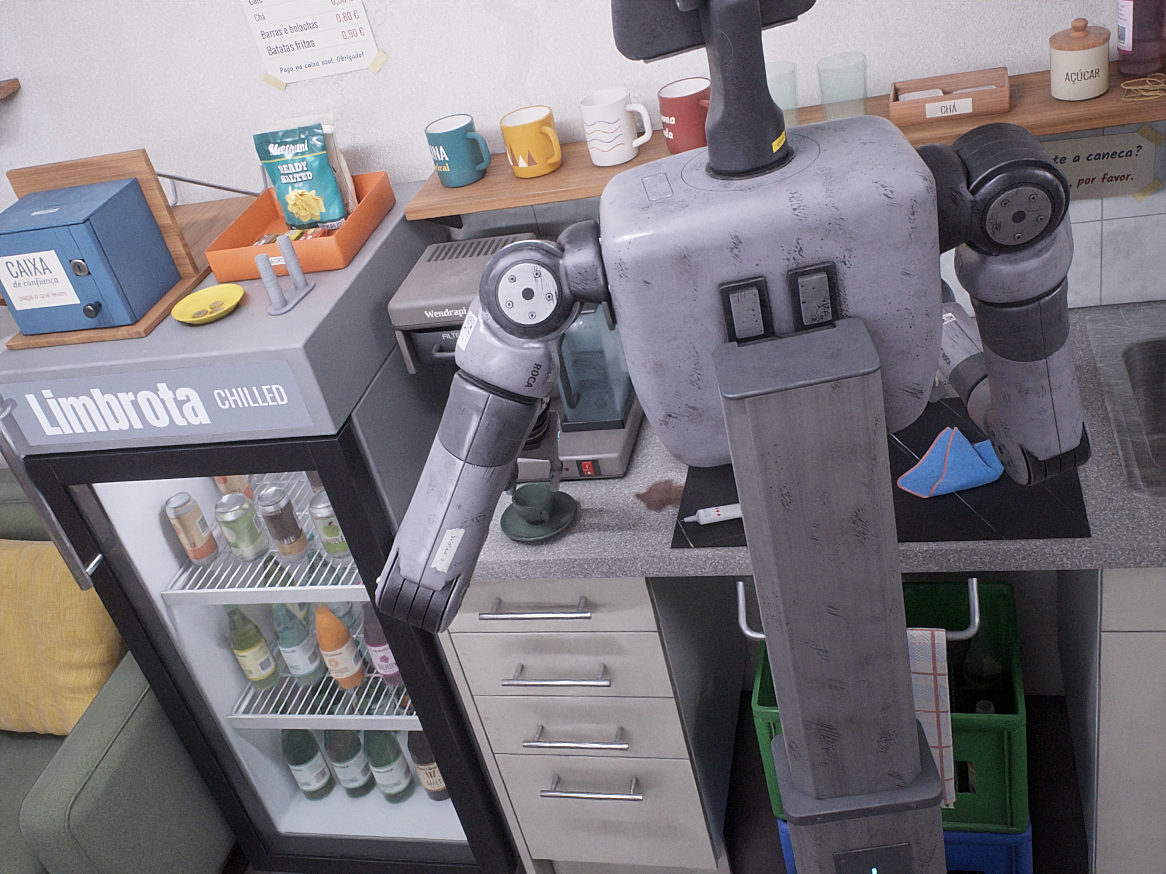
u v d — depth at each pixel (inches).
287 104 80.97
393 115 79.60
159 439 69.29
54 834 77.23
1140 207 71.56
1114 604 61.90
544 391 45.79
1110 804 70.14
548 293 43.97
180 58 80.87
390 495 71.80
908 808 47.90
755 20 38.70
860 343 39.14
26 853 83.53
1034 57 68.43
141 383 67.06
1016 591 90.31
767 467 39.83
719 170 41.80
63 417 70.01
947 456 65.33
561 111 76.70
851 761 47.43
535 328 44.37
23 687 90.65
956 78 67.35
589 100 72.44
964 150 43.42
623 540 66.91
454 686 79.61
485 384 45.27
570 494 71.88
